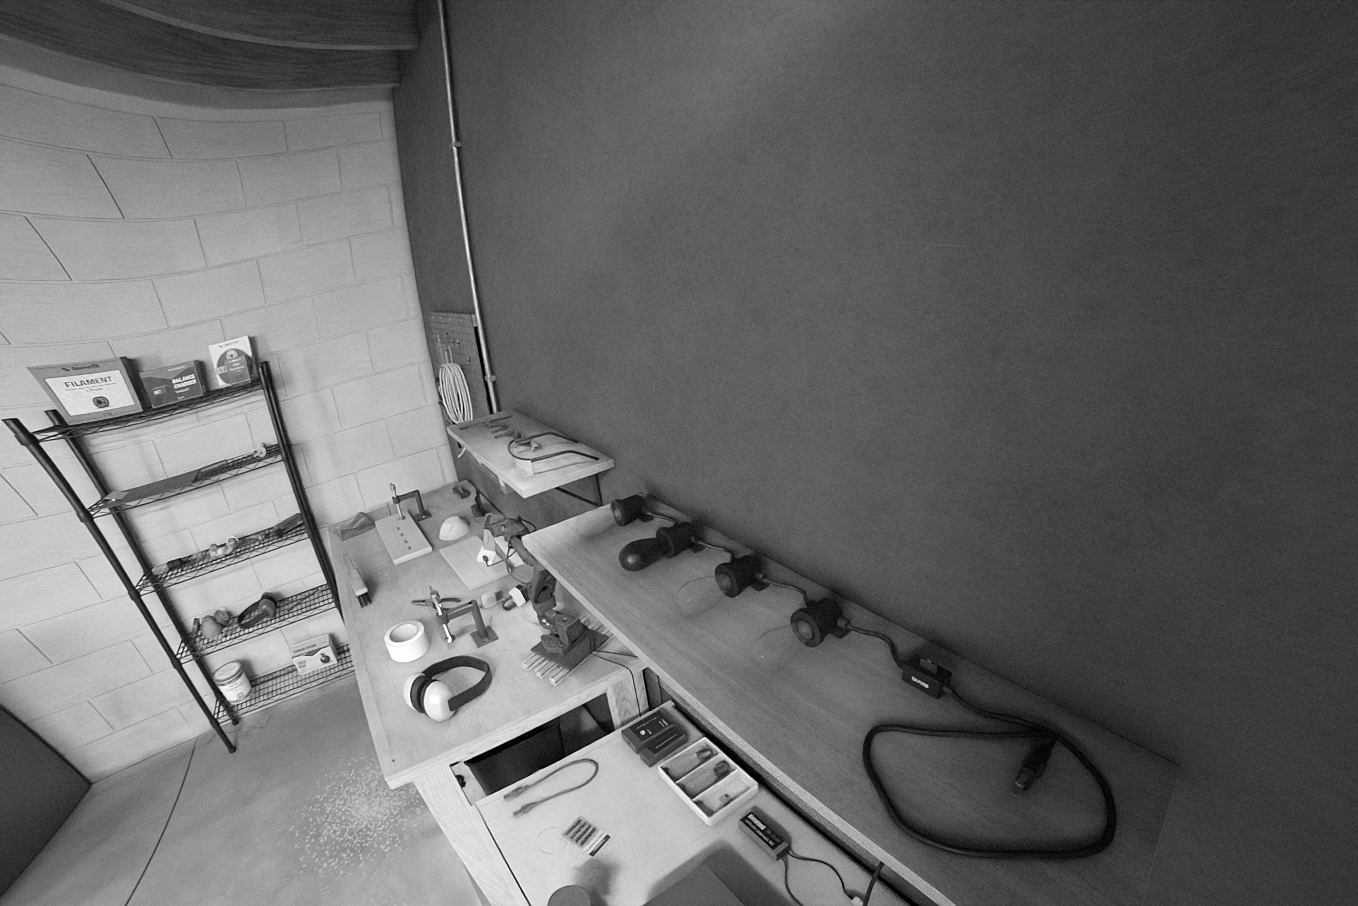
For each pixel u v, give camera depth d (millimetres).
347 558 1703
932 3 379
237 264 1831
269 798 1790
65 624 1742
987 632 537
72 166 1504
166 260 1675
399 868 1551
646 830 944
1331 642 301
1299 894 358
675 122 694
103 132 1520
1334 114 251
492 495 2134
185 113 1608
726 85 601
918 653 590
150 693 1943
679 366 860
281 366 2051
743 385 752
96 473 1673
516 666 1276
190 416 1852
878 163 486
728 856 877
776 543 792
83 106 1494
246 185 1770
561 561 861
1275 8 256
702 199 703
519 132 1082
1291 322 274
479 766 1385
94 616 1781
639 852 899
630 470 1096
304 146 1858
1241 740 349
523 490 1038
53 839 1736
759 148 598
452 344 1891
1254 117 266
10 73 1436
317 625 2373
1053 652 474
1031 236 393
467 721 1109
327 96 1851
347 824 1703
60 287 1542
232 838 1637
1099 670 434
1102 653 429
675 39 637
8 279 1492
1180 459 342
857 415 609
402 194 2171
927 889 345
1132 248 331
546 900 808
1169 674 380
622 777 1069
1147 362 346
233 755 1986
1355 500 277
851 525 664
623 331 965
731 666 612
